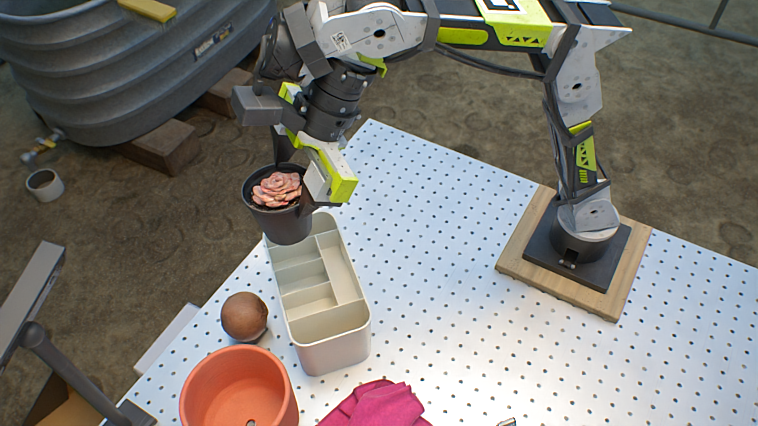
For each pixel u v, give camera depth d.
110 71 2.056
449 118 2.545
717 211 2.181
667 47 2.836
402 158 1.143
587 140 0.729
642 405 0.822
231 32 2.468
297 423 0.787
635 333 0.898
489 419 0.815
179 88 2.321
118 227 2.199
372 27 0.553
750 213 2.172
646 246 0.996
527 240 0.990
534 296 0.939
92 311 1.970
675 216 2.171
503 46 0.597
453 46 0.587
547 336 0.893
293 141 0.649
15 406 1.764
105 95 2.093
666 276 0.957
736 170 2.311
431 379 0.854
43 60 1.953
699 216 2.168
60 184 2.304
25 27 1.854
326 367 0.846
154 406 0.837
